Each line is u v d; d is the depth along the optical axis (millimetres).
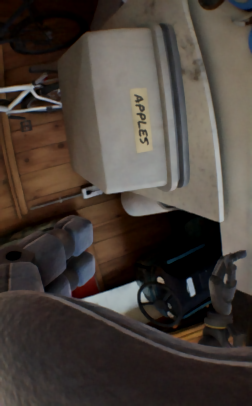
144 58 552
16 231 1939
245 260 644
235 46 444
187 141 664
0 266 74
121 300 2263
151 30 525
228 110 557
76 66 601
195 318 2362
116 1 1071
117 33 502
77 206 2168
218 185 611
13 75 1804
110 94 558
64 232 103
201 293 1639
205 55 544
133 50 535
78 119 704
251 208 584
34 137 1961
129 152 628
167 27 526
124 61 539
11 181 1830
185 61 557
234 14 359
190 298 1598
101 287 2293
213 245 1796
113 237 2332
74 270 112
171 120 620
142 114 605
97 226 2259
